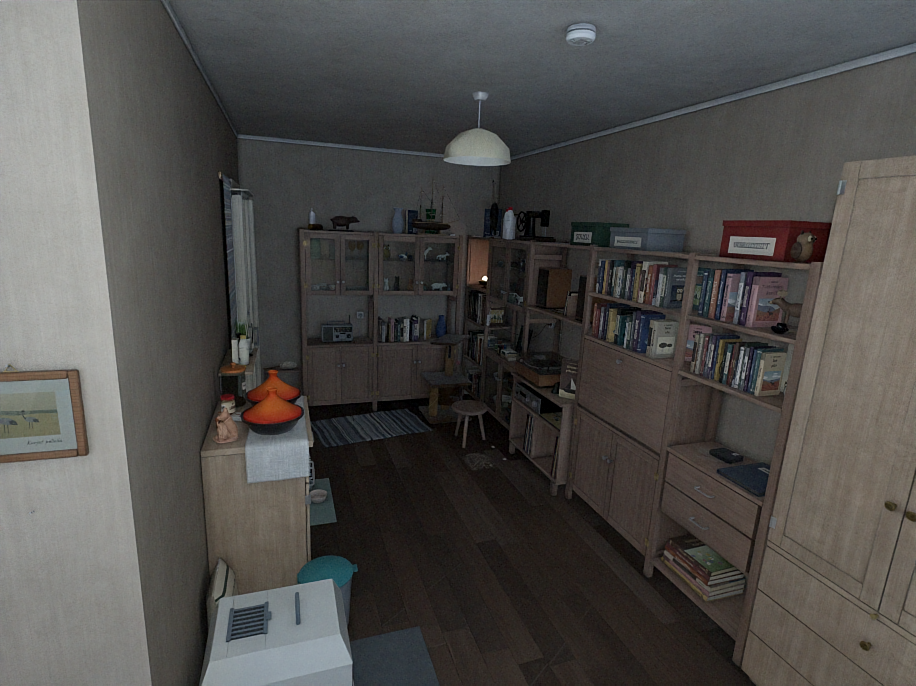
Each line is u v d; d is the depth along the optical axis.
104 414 1.130
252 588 2.324
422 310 5.291
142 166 1.376
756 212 2.417
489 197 5.255
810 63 2.040
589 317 3.241
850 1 1.510
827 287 1.722
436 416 4.877
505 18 1.744
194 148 2.219
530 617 2.427
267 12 1.786
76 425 1.102
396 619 2.376
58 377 1.070
